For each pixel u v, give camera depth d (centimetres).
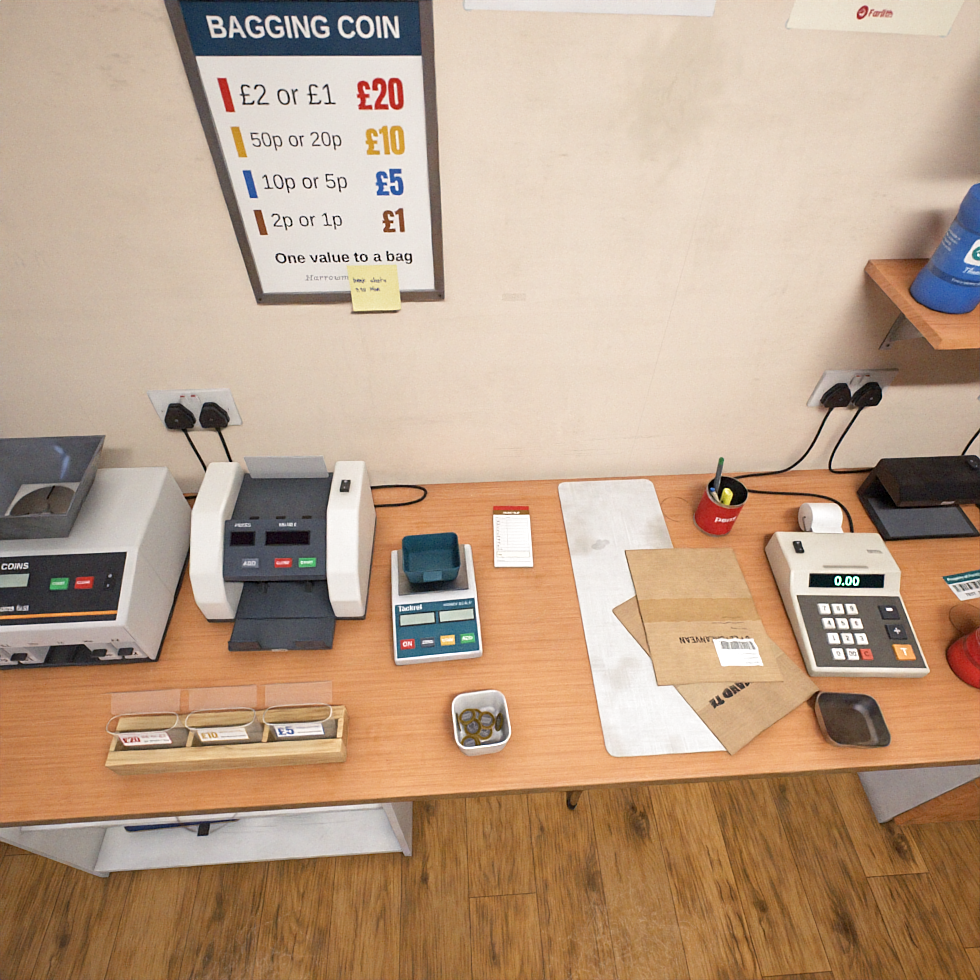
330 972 138.8
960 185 91.2
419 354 108.2
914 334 105.8
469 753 92.9
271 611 108.7
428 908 146.9
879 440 133.1
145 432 118.0
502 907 147.3
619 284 100.1
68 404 111.6
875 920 146.7
